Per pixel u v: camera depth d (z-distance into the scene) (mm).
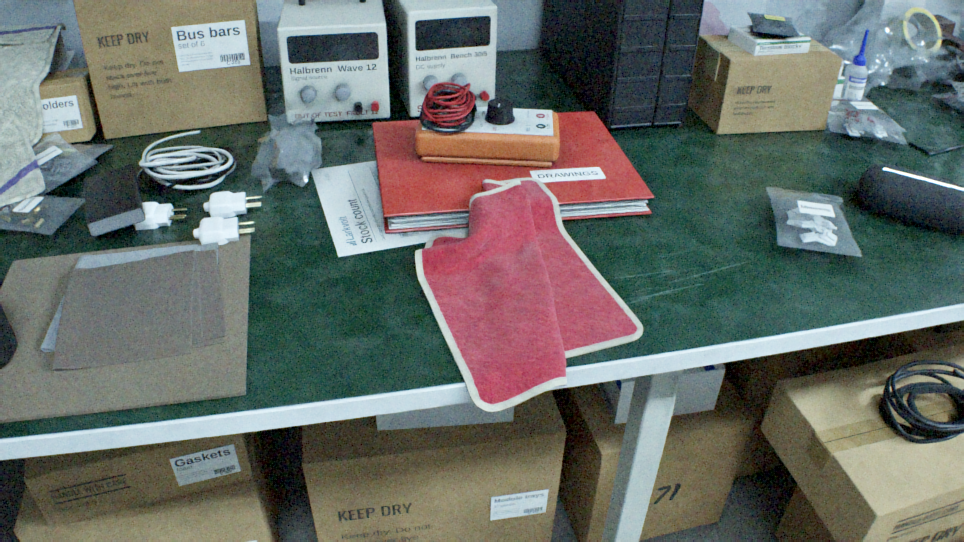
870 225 916
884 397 1073
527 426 1230
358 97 1091
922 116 1210
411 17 1035
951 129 1173
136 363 685
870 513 951
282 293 783
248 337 725
